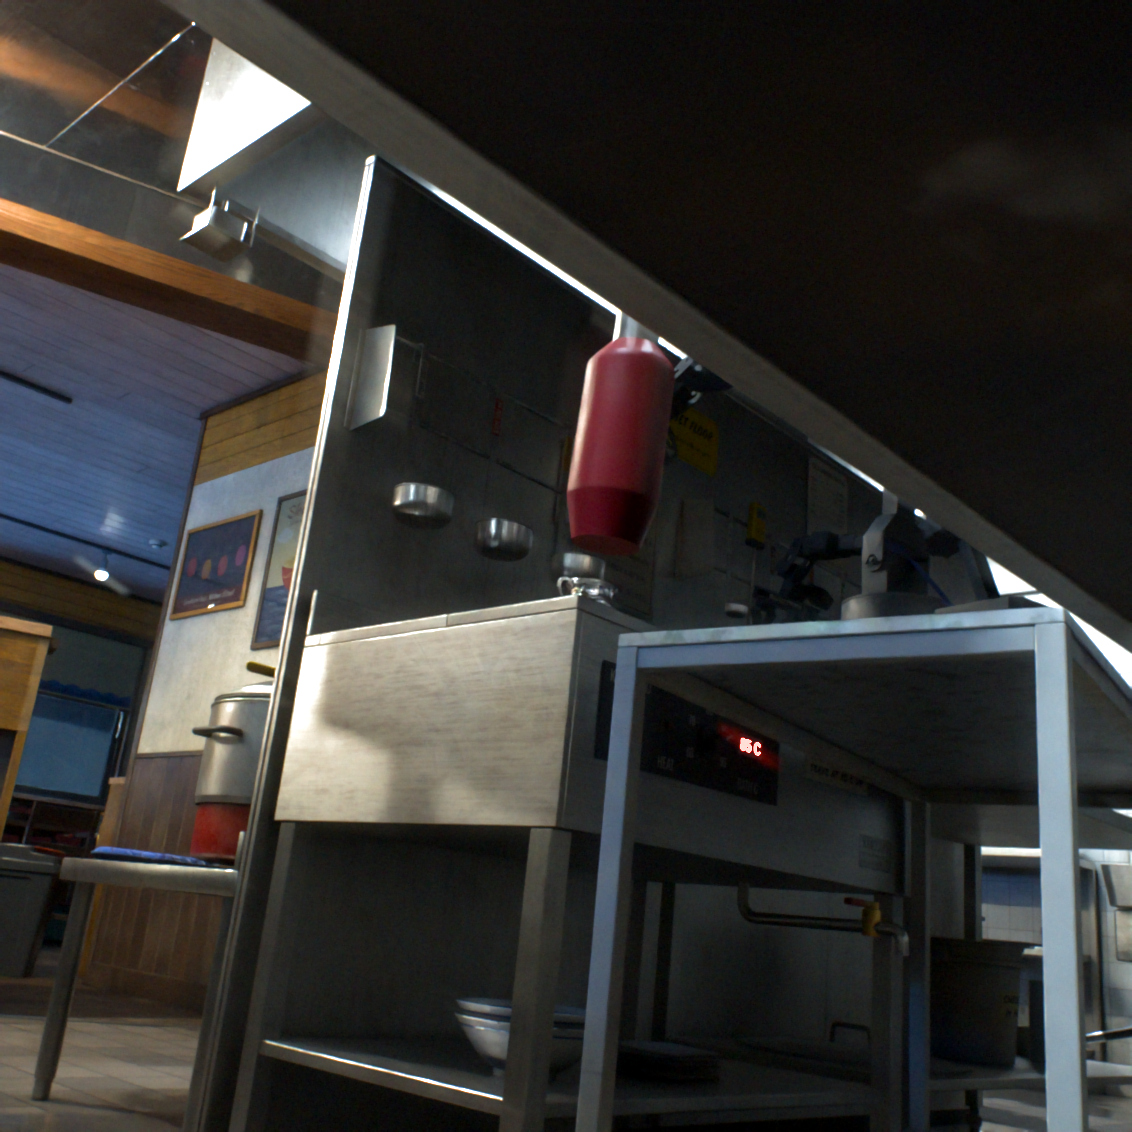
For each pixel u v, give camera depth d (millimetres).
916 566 1398
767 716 1568
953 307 217
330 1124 1870
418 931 2051
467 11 159
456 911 2119
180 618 5011
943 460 281
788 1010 2823
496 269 2440
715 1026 2612
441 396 2273
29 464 6357
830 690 1416
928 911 2029
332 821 1748
